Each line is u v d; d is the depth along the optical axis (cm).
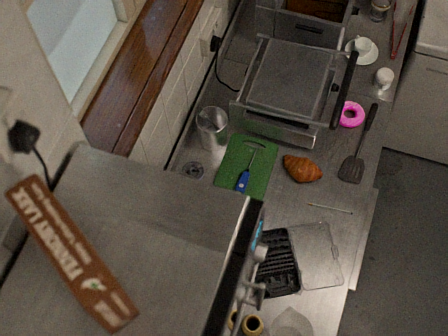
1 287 100.0
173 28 152.4
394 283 255.6
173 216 100.6
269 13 193.0
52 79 97.8
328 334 158.7
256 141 188.0
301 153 186.8
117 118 138.5
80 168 105.6
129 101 140.8
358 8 203.9
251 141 188.7
